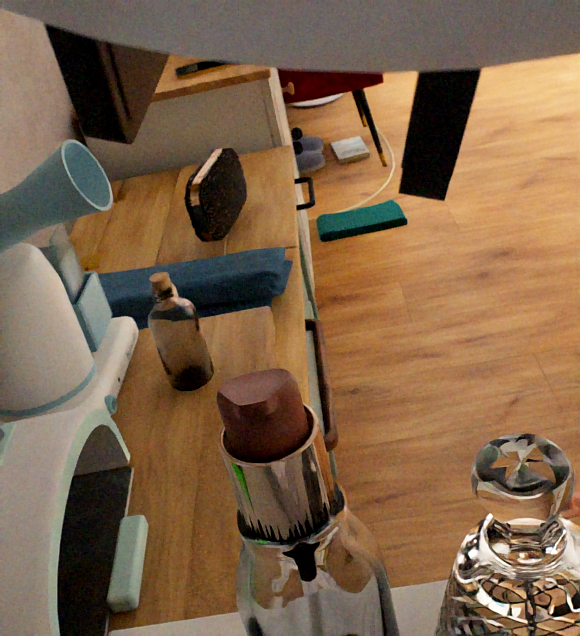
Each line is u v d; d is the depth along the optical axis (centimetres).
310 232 233.4
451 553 125.7
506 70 322.5
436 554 126.2
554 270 189.1
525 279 188.4
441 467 142.0
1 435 48.6
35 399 59.7
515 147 255.2
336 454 150.5
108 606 47.8
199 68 164.0
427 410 155.9
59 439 48.0
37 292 57.2
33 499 43.8
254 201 140.3
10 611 39.9
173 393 65.9
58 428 49.5
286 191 141.2
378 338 180.2
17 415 60.4
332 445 99.7
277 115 165.5
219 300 102.7
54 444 47.6
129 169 167.6
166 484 56.6
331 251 220.6
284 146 161.1
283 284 107.9
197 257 126.0
